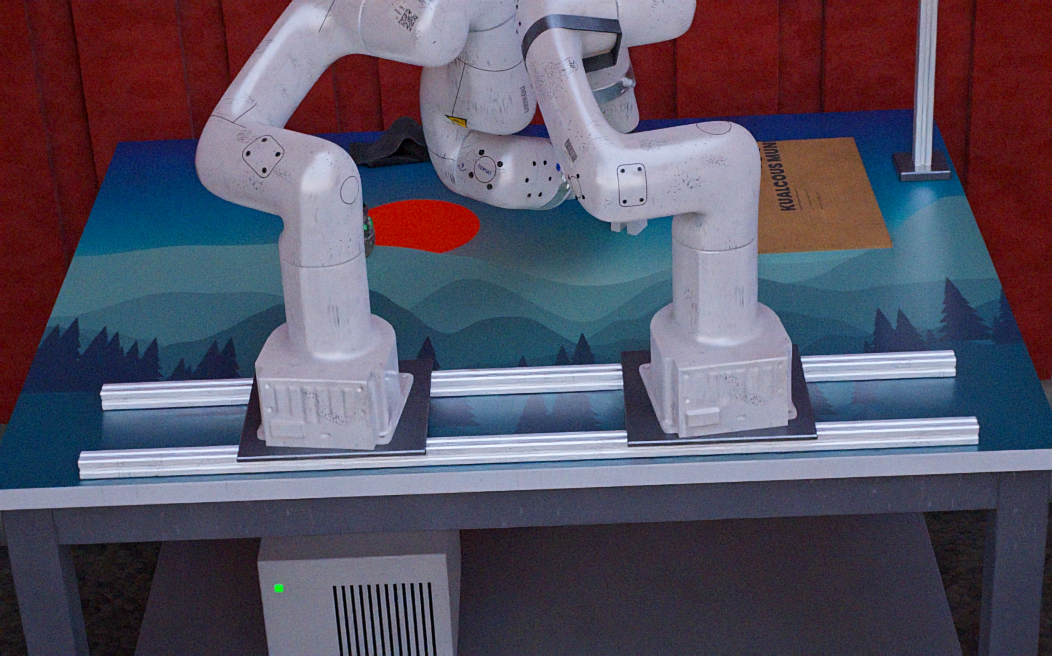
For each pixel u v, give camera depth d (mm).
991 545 2217
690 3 2159
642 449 2148
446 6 2138
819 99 3105
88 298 2493
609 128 2051
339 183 2058
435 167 2373
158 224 2652
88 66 3053
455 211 2647
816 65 3081
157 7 3014
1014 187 3151
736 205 2065
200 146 2121
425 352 2351
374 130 3122
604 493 2167
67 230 3193
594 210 2046
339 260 2093
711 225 2075
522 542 2965
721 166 2046
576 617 2814
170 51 3044
